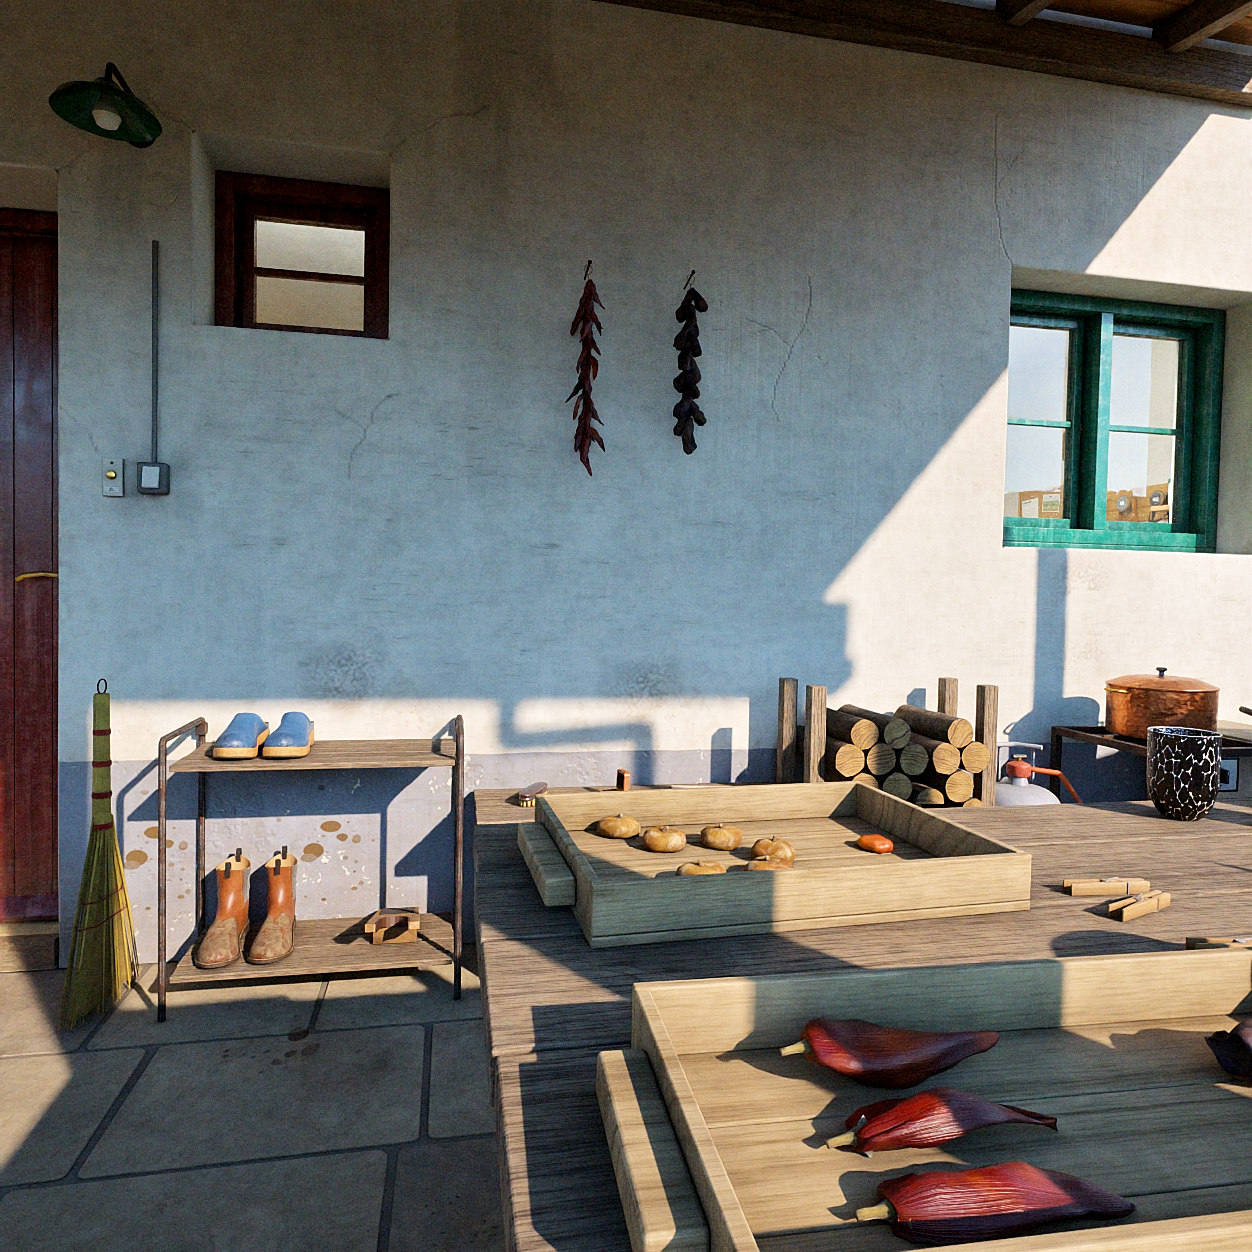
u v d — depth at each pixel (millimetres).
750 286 2606
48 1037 1935
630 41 2505
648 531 2566
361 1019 2043
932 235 2721
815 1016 460
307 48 2328
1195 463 3214
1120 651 2916
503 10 2429
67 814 2274
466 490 2454
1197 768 959
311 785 2396
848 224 2662
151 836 2313
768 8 2512
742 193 2589
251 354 2326
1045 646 2855
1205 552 3169
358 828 2426
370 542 2405
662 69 2527
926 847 813
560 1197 355
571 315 2498
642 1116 356
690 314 2462
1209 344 3161
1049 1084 429
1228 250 2947
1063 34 2710
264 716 2364
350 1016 2056
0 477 2531
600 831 843
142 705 2301
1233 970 503
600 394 2524
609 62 2494
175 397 2292
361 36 2355
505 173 2445
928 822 811
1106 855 844
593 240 2503
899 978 467
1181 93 2865
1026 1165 345
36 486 2551
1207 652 2989
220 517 2325
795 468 2656
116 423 2266
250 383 2328
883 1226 330
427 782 2461
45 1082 1761
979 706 2489
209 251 2438
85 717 2274
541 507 2500
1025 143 2777
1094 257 2841
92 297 2242
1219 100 2901
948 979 472
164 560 2300
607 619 2550
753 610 2643
